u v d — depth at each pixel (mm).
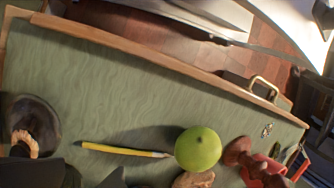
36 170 69
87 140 218
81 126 209
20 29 137
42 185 70
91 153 227
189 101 253
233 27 769
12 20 129
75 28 146
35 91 171
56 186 84
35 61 160
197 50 1060
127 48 172
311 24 345
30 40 149
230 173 373
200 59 1090
